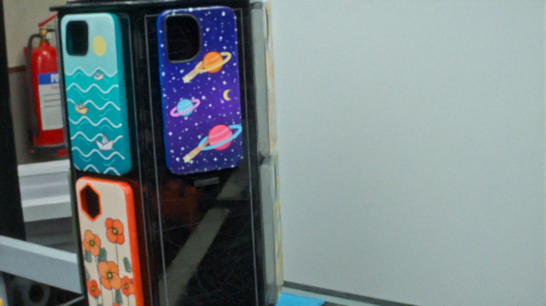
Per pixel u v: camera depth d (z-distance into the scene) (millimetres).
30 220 1941
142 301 855
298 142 1156
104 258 863
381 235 1111
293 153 1164
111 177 847
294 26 1122
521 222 996
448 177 1040
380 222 1108
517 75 963
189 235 846
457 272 1058
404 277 1104
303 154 1155
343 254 1151
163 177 824
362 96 1086
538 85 951
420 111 1044
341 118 1110
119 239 843
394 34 1042
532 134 967
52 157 3214
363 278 1140
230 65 821
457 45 998
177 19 802
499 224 1013
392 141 1074
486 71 984
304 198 1169
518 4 944
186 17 805
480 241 1032
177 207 836
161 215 830
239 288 880
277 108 1164
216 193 851
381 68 1062
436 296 1082
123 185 827
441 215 1056
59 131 3016
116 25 792
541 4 929
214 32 808
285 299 1052
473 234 1036
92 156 841
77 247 925
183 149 816
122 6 782
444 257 1065
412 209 1077
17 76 3037
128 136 819
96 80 816
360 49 1074
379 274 1125
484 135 1002
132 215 834
